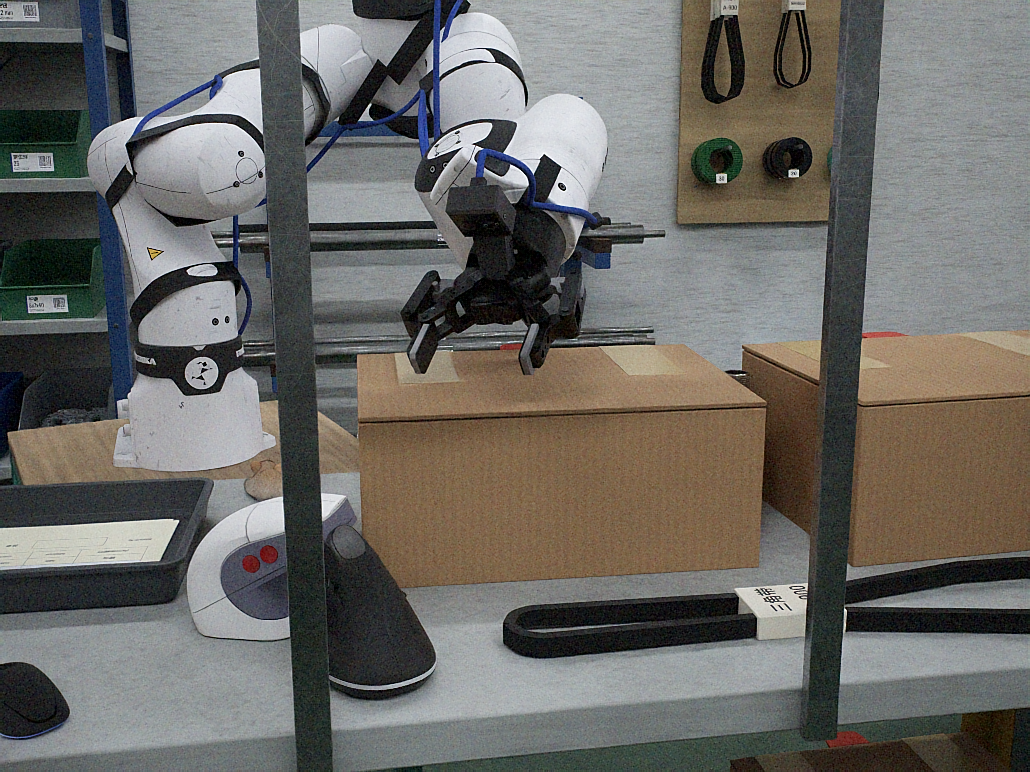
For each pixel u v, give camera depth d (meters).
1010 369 0.953
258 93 1.298
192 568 0.761
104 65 2.540
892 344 1.057
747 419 0.853
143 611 0.810
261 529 0.745
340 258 3.158
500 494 0.840
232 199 1.208
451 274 3.220
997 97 3.376
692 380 0.920
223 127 1.200
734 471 0.861
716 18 3.081
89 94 2.541
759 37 3.181
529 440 0.834
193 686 0.704
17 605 0.803
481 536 0.845
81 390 3.048
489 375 0.941
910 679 0.712
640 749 2.341
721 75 3.187
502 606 0.815
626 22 3.147
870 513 0.874
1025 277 3.520
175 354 1.275
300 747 0.639
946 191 3.414
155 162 1.218
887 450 0.865
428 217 3.174
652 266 3.313
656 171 3.253
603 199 3.245
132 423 1.306
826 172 3.301
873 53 0.606
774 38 3.189
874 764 1.141
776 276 3.384
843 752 1.162
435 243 2.834
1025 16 3.335
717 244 3.332
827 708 0.691
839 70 0.611
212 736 0.647
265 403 1.599
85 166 2.662
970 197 3.431
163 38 2.959
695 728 0.694
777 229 3.352
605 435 0.841
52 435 1.445
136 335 3.113
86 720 0.665
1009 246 3.488
